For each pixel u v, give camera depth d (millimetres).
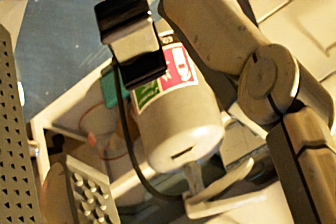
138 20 311
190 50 107
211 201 1247
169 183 1690
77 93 1920
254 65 90
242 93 91
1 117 318
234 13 102
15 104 341
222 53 98
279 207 1401
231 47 97
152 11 464
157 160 1232
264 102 86
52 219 123
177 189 1736
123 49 354
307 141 80
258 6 1471
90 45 473
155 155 1224
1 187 292
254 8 1476
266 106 86
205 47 102
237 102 94
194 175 1239
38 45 446
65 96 1907
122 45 349
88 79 1869
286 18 1421
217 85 97
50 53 461
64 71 492
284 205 1395
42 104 525
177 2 113
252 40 95
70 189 122
